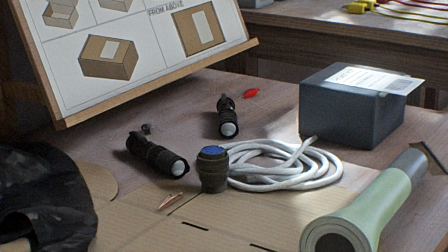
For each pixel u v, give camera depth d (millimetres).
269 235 708
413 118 991
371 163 859
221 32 1103
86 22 902
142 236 720
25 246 712
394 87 885
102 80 909
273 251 683
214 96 1116
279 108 1052
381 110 887
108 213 769
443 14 1159
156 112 1062
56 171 868
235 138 953
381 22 1112
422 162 781
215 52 1085
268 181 800
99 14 920
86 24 902
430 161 853
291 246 686
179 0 1041
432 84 1106
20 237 730
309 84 914
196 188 814
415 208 747
